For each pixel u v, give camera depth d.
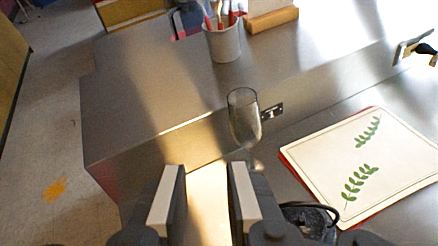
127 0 2.345
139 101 0.609
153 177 0.584
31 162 2.118
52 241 1.578
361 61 0.633
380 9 0.715
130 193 0.585
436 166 0.512
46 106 2.678
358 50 0.605
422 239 0.438
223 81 0.606
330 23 0.704
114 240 0.060
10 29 3.380
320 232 0.415
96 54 1.174
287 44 0.667
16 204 1.834
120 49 1.163
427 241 0.435
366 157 0.556
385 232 0.454
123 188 0.567
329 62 0.590
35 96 2.872
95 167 0.503
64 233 1.603
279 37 0.699
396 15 0.678
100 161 0.500
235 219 0.071
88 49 3.474
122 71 0.722
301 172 0.560
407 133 0.578
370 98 0.687
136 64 0.735
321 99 0.659
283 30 0.721
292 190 0.545
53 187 1.885
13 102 2.790
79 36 3.881
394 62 0.689
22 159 2.165
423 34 0.666
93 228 1.596
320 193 0.520
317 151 0.590
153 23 1.303
